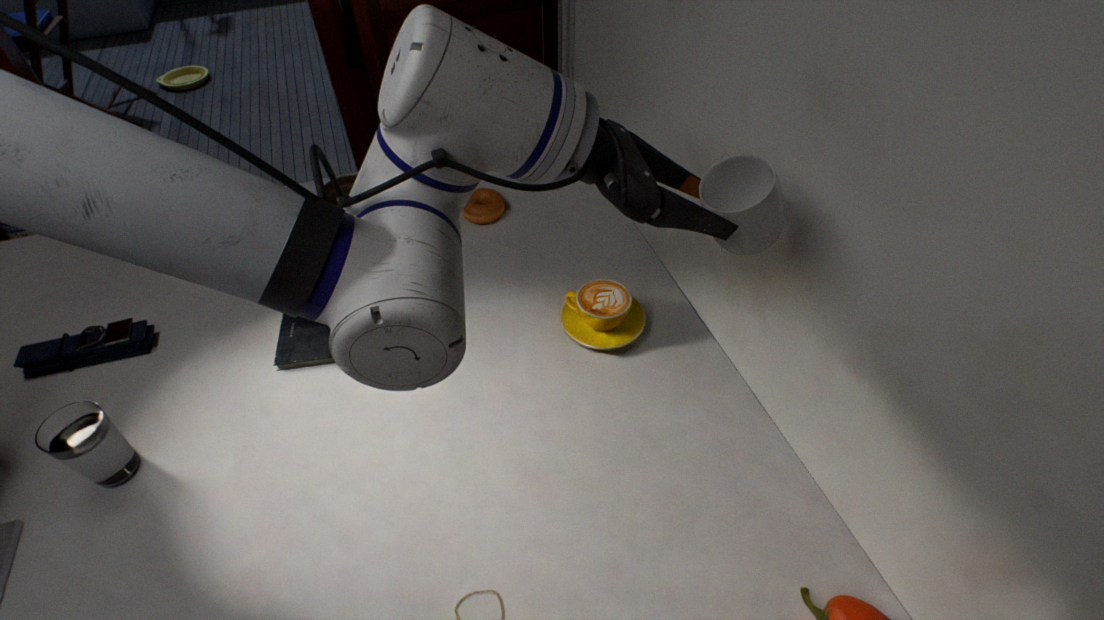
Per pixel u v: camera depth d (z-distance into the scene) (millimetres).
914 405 614
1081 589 489
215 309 1090
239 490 840
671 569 747
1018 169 455
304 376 976
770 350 850
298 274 399
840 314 689
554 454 863
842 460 752
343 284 414
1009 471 526
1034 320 472
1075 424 461
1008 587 558
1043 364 473
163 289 1131
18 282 1158
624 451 863
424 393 945
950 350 555
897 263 590
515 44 1797
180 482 852
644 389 937
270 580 753
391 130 477
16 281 1160
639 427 890
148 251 368
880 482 694
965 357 541
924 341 581
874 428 681
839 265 670
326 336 1014
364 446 882
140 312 1091
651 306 1060
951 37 480
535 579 744
